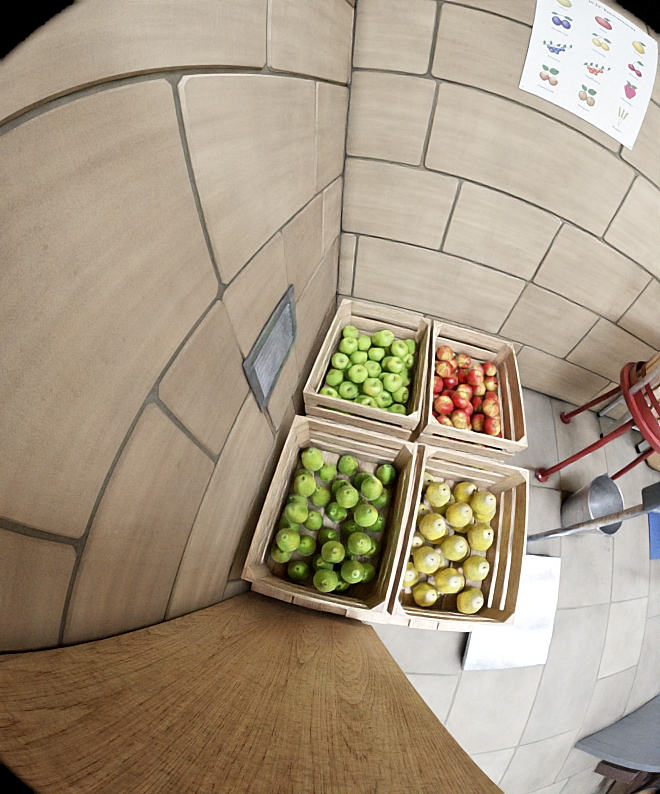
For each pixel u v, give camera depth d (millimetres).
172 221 232
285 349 755
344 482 890
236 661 312
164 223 222
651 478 1186
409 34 284
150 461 311
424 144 610
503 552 771
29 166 58
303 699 251
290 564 798
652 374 607
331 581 661
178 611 403
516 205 685
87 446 203
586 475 1196
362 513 770
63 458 174
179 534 402
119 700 114
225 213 313
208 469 479
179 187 216
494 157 573
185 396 366
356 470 978
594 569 938
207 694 196
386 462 995
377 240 975
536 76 280
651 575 866
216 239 319
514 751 488
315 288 888
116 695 118
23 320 112
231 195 307
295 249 612
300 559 845
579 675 659
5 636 68
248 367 540
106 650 179
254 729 159
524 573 892
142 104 109
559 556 991
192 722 136
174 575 390
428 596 725
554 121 386
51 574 148
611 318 874
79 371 181
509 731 563
